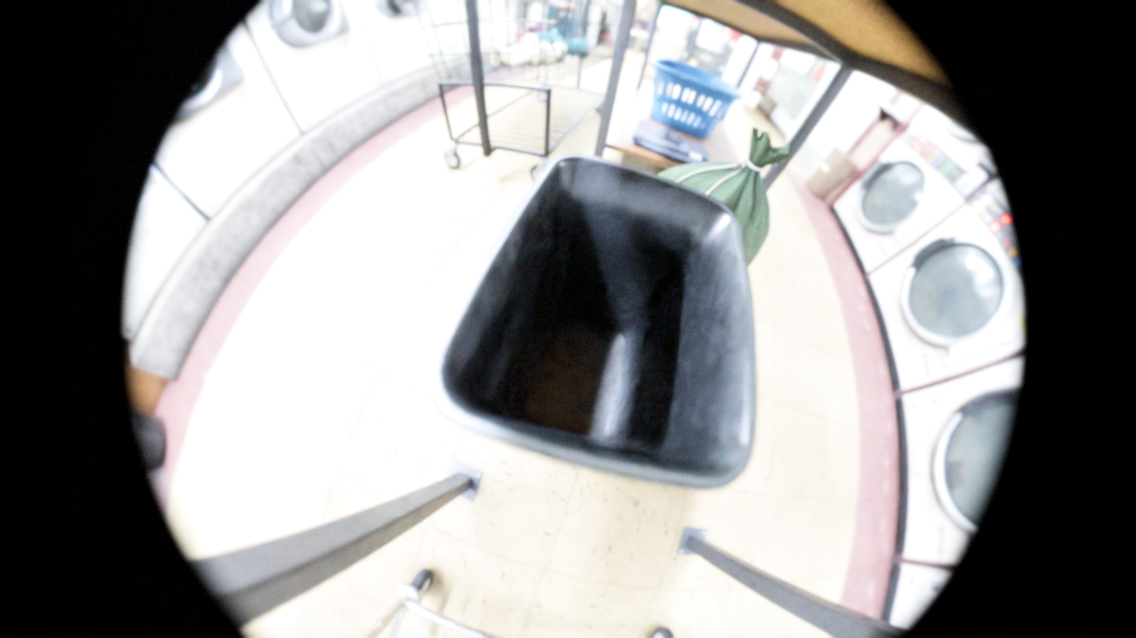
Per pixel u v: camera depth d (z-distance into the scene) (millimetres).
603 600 410
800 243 1089
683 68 965
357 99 924
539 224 308
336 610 275
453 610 356
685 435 263
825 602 139
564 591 415
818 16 169
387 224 798
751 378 197
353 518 159
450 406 161
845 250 1212
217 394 415
